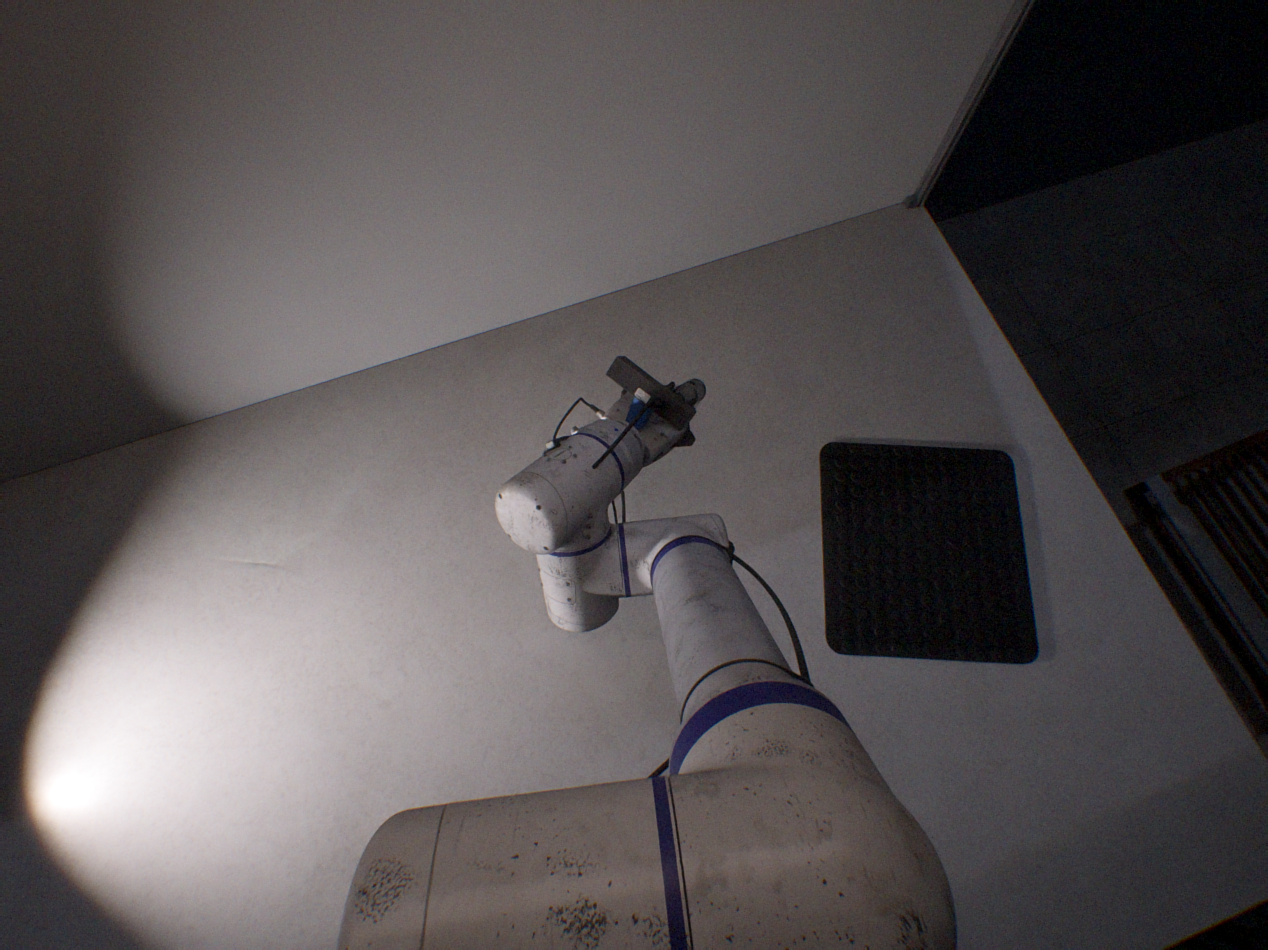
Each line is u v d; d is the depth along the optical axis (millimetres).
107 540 1138
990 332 1274
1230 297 2195
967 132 2417
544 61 816
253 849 988
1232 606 1723
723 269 1318
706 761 390
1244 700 1789
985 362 1253
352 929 289
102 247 833
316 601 1106
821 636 1090
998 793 1015
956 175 2354
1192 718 1051
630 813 325
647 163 1027
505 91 834
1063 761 1030
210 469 1180
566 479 779
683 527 850
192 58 678
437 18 727
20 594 1108
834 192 1260
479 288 1152
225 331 1034
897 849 308
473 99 828
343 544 1137
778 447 1196
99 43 639
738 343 1264
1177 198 2324
